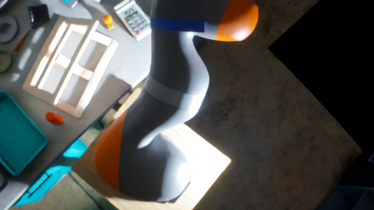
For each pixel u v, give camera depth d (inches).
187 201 49.50
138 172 32.72
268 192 86.56
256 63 92.09
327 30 95.15
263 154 88.13
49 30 53.64
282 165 87.96
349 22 96.23
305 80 92.08
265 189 86.65
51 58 49.69
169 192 33.85
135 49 53.98
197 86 31.12
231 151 87.75
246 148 88.12
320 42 94.33
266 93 90.87
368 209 68.73
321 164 88.66
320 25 95.25
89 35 46.94
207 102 89.48
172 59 29.90
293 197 86.73
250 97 90.43
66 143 50.87
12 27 52.68
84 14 54.45
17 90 51.67
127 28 54.48
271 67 92.19
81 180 84.10
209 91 89.99
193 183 50.00
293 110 90.61
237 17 28.67
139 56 53.81
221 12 28.27
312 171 88.19
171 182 33.58
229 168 87.00
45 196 82.69
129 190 33.58
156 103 31.17
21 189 49.13
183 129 51.22
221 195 85.73
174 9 28.51
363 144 90.20
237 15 28.60
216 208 85.10
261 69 91.90
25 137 50.43
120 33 54.27
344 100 91.93
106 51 53.23
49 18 53.34
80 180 84.09
